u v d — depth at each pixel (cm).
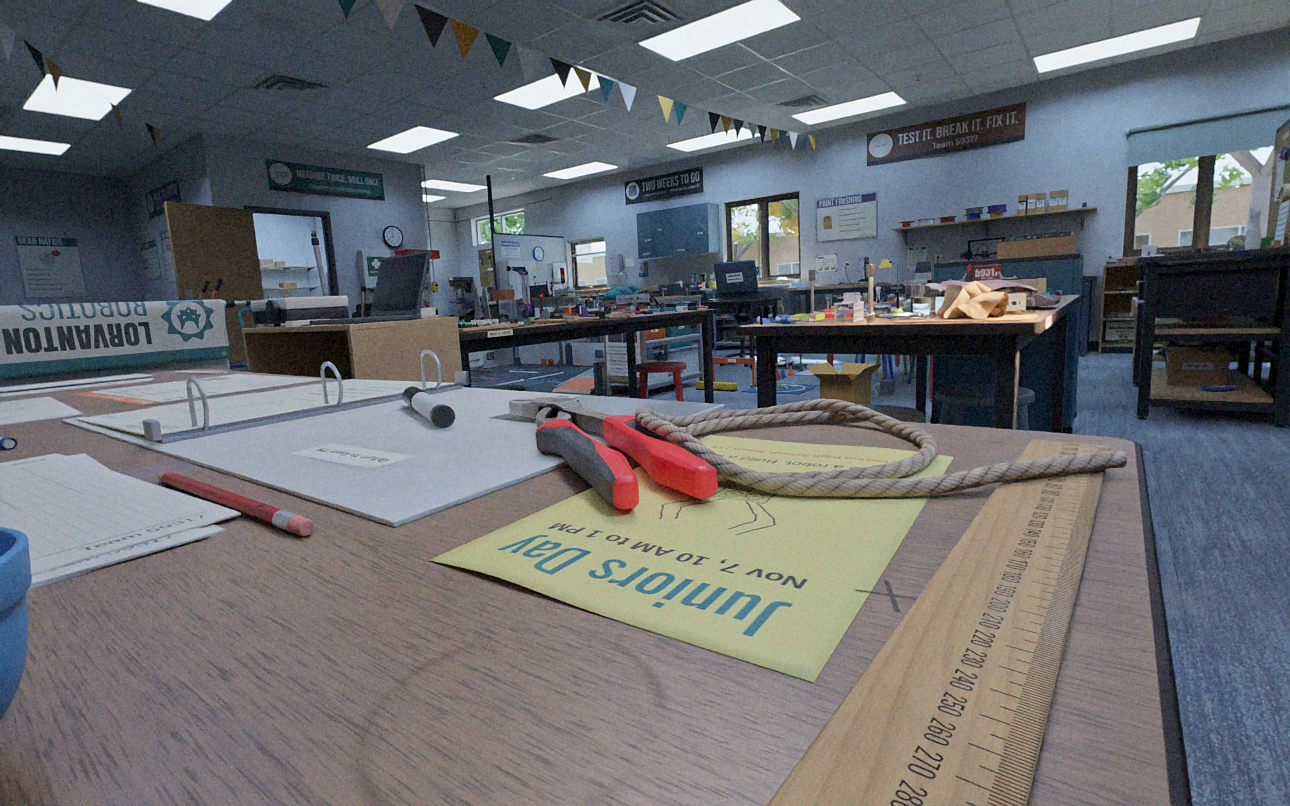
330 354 252.2
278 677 15.4
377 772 12.0
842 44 528.7
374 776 11.9
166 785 12.0
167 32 439.0
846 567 19.7
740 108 698.9
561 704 13.8
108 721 14.0
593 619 17.4
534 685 14.5
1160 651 14.5
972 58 579.2
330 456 38.0
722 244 921.6
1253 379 382.0
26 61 473.9
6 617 12.2
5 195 772.1
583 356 787.9
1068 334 271.5
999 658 14.1
